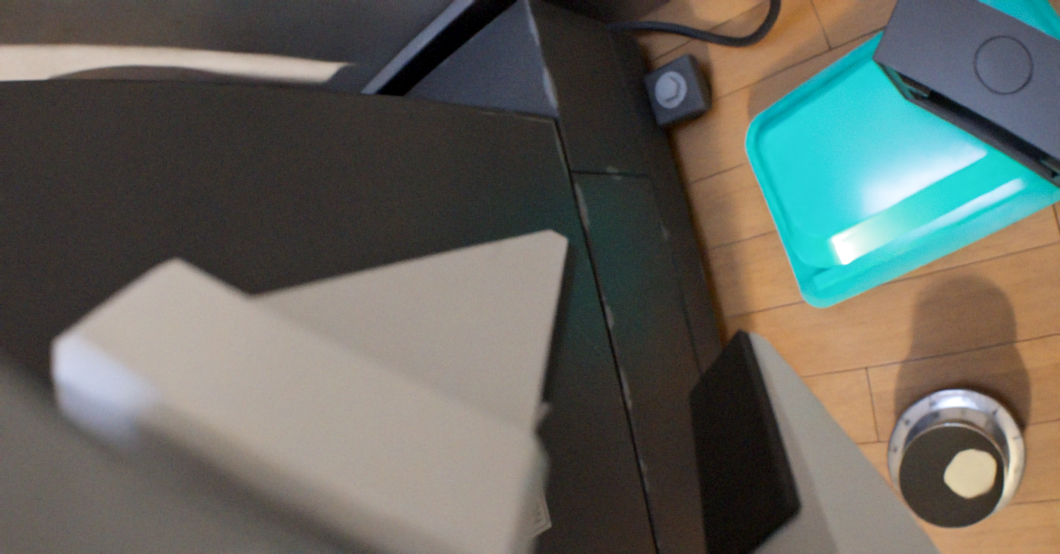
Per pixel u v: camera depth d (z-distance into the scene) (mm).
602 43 311
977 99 145
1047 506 209
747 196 320
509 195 232
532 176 245
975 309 235
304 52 322
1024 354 218
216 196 150
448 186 211
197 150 148
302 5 275
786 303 311
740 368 68
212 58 295
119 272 128
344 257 176
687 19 330
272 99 168
